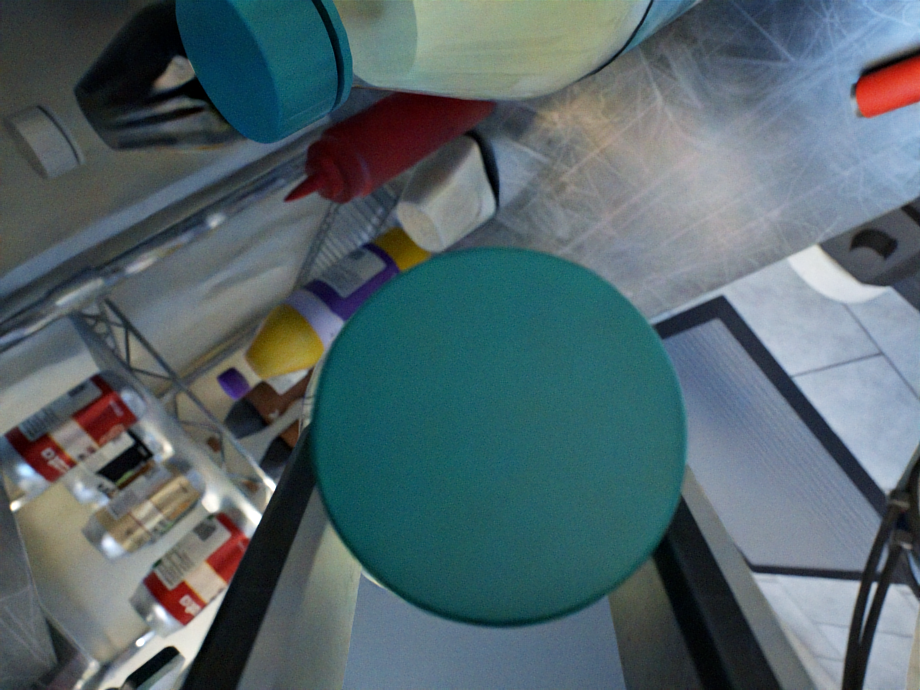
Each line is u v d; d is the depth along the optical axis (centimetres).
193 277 83.2
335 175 40.8
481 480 5.0
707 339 129.8
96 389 58.2
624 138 43.7
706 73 37.1
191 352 118.6
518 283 5.3
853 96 31.0
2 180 40.2
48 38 33.4
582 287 5.3
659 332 138.0
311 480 7.5
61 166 31.0
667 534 6.6
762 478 145.1
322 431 5.1
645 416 5.1
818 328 110.8
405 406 5.1
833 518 137.1
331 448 5.1
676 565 6.2
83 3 33.2
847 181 35.5
